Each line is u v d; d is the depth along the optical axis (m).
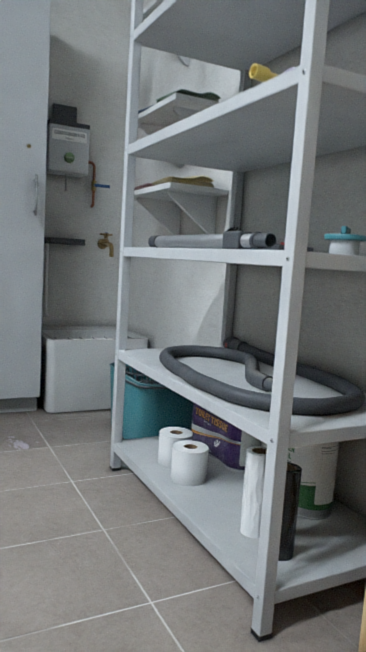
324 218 1.503
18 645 0.984
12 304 2.260
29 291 2.283
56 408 2.408
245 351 1.730
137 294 2.775
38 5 2.136
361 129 1.201
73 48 2.642
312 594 1.193
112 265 2.895
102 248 2.850
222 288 2.005
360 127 1.185
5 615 1.062
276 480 0.992
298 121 0.921
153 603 1.128
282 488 1.001
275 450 0.983
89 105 2.717
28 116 2.180
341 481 1.446
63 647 0.986
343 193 1.436
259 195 1.787
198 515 1.320
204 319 2.131
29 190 2.223
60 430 2.182
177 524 1.470
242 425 1.085
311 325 1.554
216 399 1.205
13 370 2.302
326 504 1.332
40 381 2.517
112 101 2.766
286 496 1.119
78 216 2.774
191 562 1.289
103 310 2.910
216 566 1.279
